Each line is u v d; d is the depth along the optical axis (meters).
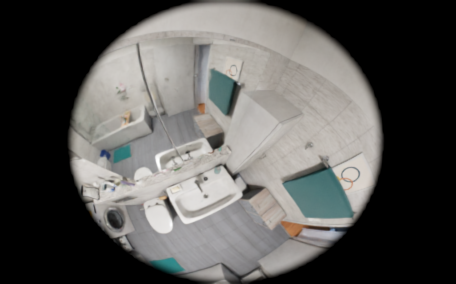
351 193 0.279
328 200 0.414
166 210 0.953
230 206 1.506
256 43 0.268
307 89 0.444
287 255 0.623
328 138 0.440
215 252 0.893
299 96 0.517
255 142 0.589
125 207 0.981
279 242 1.047
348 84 0.206
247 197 1.317
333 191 0.382
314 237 0.734
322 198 0.465
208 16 0.118
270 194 1.193
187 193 0.941
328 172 0.417
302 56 0.339
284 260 0.532
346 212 0.244
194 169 0.781
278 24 0.174
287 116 0.441
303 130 0.596
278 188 1.053
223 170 1.072
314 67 0.326
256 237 1.147
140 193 0.627
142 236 0.763
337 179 0.366
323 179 0.457
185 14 0.088
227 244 1.029
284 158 0.849
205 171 1.033
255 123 0.524
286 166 0.854
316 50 0.241
